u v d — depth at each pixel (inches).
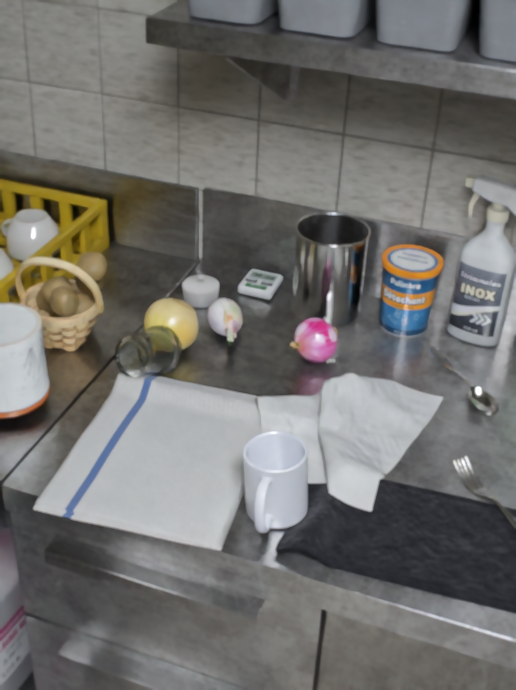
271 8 48.26
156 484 48.64
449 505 48.28
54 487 47.98
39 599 52.77
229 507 47.53
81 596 51.19
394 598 43.09
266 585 45.15
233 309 60.34
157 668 52.11
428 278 59.40
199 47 47.34
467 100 57.31
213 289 63.69
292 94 60.99
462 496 49.13
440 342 61.66
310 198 64.59
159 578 46.77
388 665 45.23
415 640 43.65
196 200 66.92
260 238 67.13
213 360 58.83
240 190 66.22
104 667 52.01
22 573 52.04
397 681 45.61
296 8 45.41
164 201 67.91
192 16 47.95
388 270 59.71
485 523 47.27
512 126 57.15
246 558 44.78
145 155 67.48
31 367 51.30
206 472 49.58
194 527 45.96
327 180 63.44
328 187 63.68
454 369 58.30
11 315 52.21
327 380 55.14
